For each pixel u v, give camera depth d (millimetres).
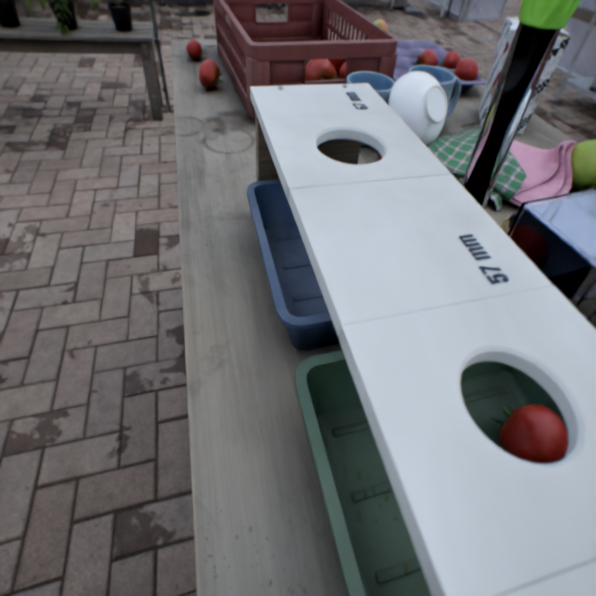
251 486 298
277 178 495
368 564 267
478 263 254
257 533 277
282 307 341
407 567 266
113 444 1148
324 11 989
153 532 1004
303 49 670
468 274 246
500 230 280
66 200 1933
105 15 4149
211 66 782
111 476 1088
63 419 1189
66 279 1577
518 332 216
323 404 330
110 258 1678
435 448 168
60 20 2190
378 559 270
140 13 4317
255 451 316
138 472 1100
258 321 408
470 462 164
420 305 225
